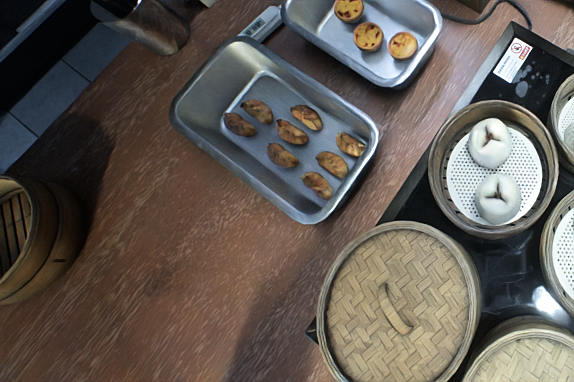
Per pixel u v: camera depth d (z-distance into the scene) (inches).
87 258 20.47
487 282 18.13
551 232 16.45
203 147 19.41
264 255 20.36
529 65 21.33
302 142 21.65
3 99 59.58
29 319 19.64
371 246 14.93
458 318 14.14
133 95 23.15
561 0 24.58
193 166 21.82
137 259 20.41
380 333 13.81
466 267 14.47
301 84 21.09
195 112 21.04
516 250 18.52
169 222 20.94
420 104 22.69
